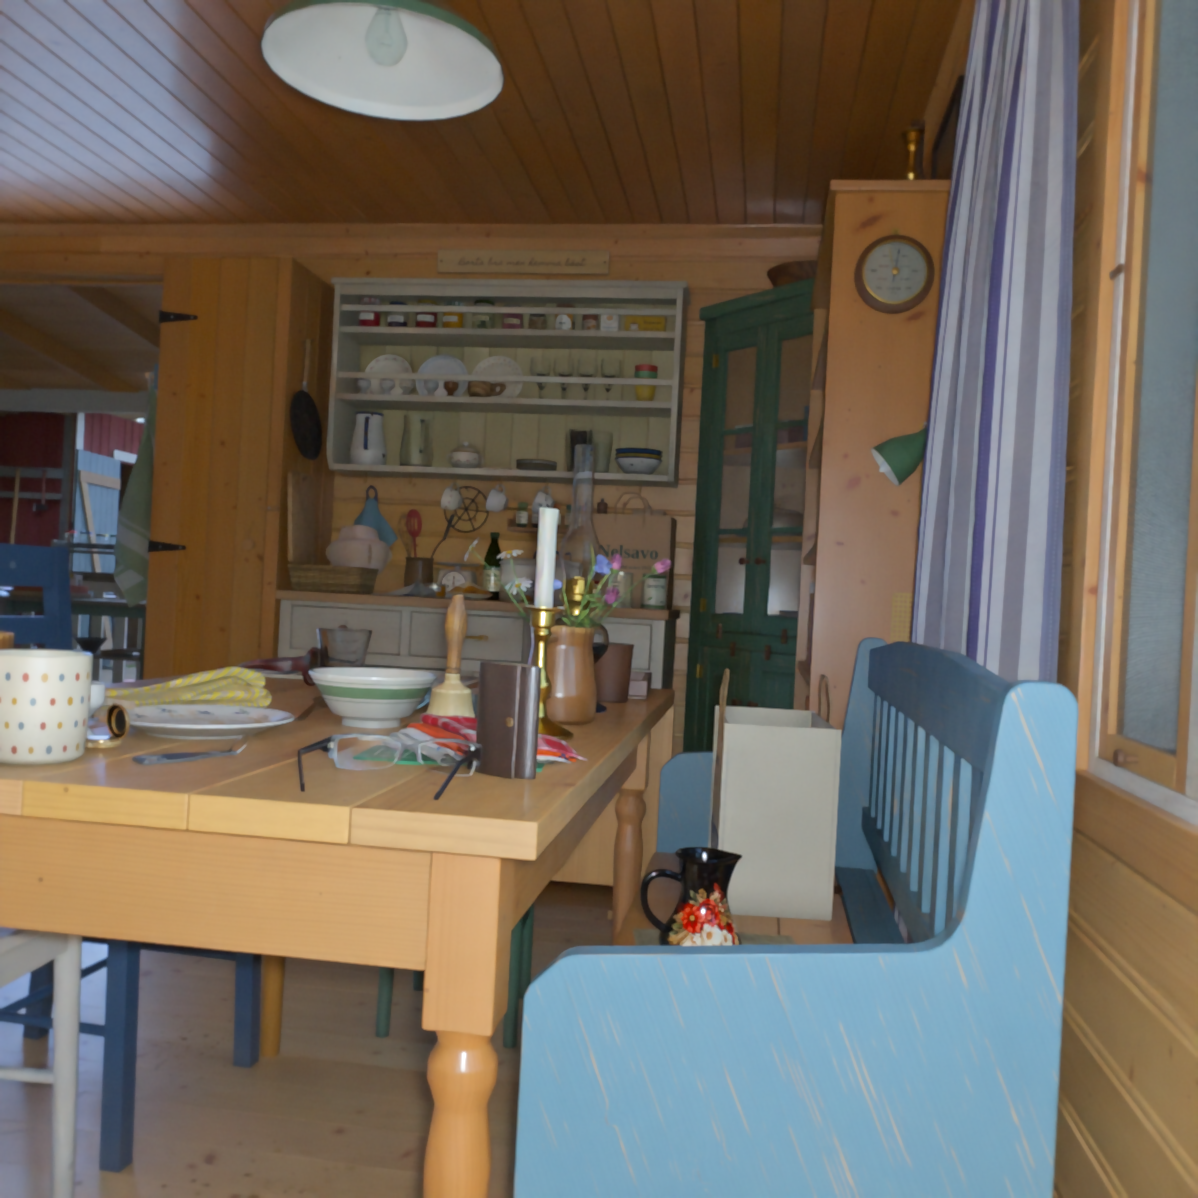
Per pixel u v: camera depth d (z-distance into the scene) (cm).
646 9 242.0
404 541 395.3
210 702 138.7
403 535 395.6
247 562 356.2
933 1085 80.4
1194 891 92.4
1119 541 123.7
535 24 250.8
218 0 247.5
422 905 87.4
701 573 356.7
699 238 380.1
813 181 334.2
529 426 387.5
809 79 270.1
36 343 604.2
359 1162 173.2
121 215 399.3
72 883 91.7
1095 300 130.7
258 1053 207.7
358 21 156.7
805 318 324.5
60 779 86.4
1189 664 101.3
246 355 356.5
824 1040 81.5
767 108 286.9
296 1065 206.9
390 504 396.2
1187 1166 95.3
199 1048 212.2
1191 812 98.5
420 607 344.2
